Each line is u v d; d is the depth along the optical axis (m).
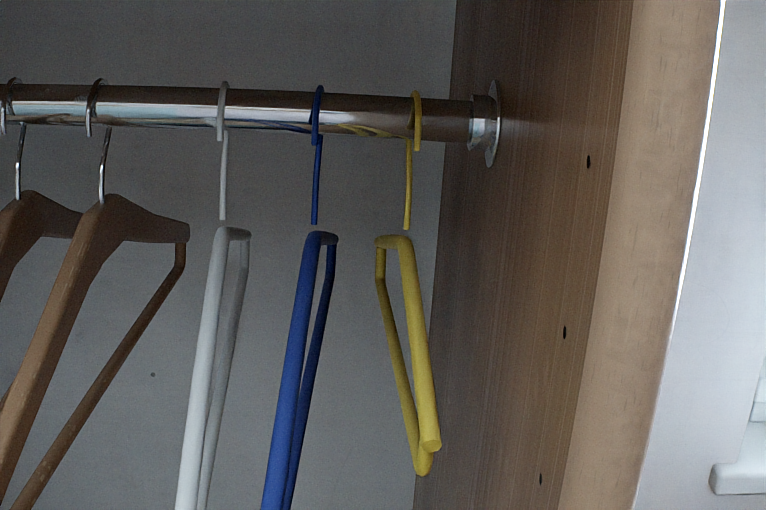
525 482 0.386
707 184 0.857
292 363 0.466
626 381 0.290
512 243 0.455
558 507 0.323
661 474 0.977
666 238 0.272
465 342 0.617
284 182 0.854
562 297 0.340
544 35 0.393
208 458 0.488
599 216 0.293
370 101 0.520
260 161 0.847
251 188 0.856
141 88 0.518
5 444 0.407
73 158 0.843
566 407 0.323
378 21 0.801
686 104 0.257
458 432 0.625
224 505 0.985
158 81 0.818
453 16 0.800
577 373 0.311
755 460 0.978
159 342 0.913
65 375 0.926
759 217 0.869
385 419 0.946
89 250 0.512
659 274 0.276
